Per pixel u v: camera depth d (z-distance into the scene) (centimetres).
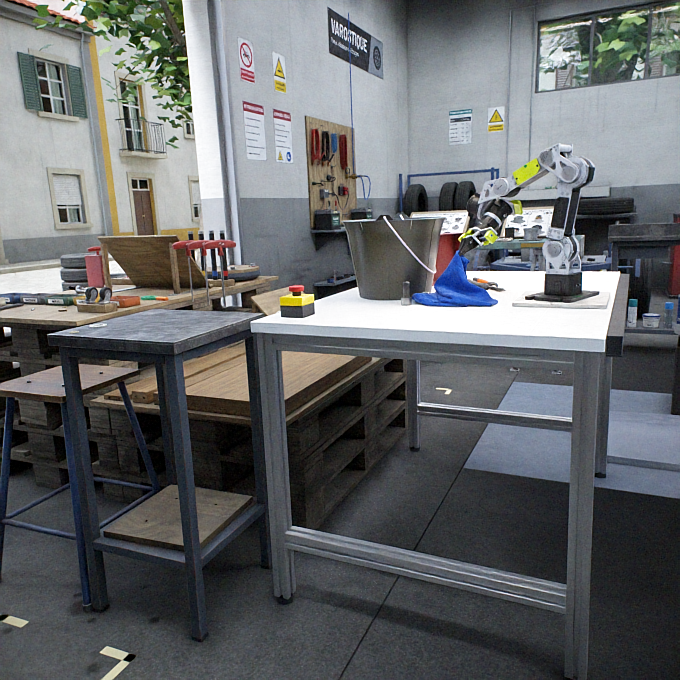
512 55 749.1
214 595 178.2
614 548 194.3
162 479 227.3
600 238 751.1
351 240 184.3
